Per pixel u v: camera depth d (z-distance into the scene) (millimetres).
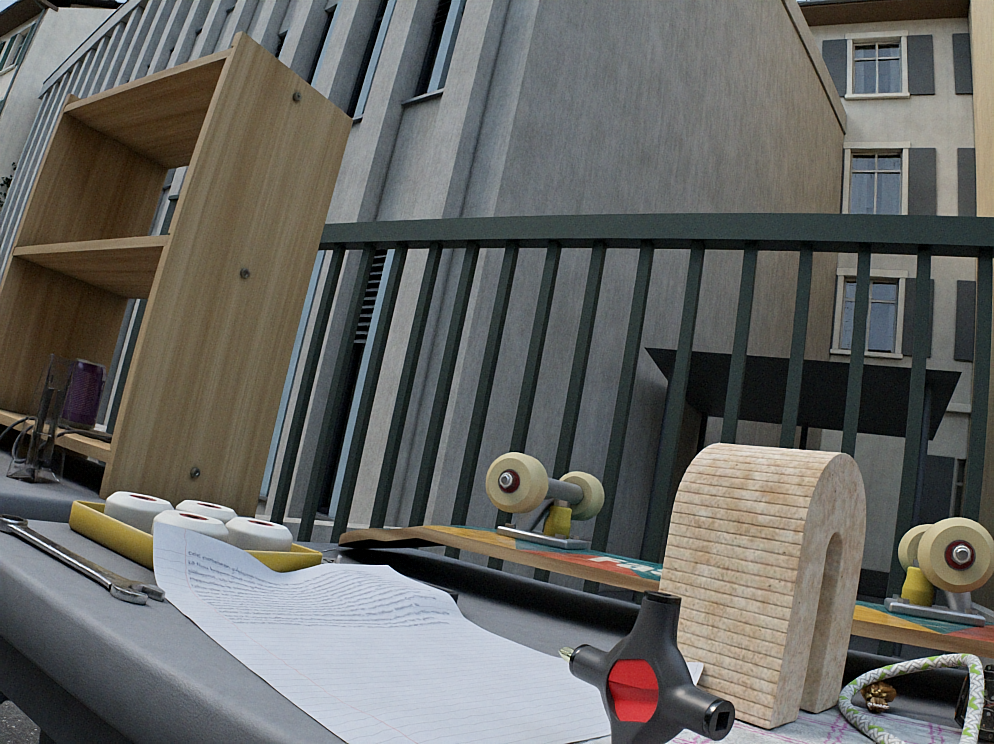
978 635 428
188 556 415
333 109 1011
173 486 825
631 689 234
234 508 913
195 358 842
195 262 830
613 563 589
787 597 327
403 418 1733
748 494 362
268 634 343
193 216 820
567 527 670
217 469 884
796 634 330
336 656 333
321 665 312
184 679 254
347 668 317
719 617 351
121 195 1207
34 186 1066
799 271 1339
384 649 366
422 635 418
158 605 346
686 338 1421
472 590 643
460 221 1761
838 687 376
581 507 742
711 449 409
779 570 334
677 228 1471
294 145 952
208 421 867
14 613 323
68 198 1116
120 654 273
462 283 1731
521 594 676
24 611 319
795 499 342
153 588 357
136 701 262
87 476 924
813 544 340
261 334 934
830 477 353
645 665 231
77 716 341
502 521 1518
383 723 248
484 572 795
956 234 1188
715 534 366
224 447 892
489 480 616
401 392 1738
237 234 882
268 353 948
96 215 1168
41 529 450
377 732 239
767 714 316
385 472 1702
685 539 379
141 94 987
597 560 593
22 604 321
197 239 829
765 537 345
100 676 277
